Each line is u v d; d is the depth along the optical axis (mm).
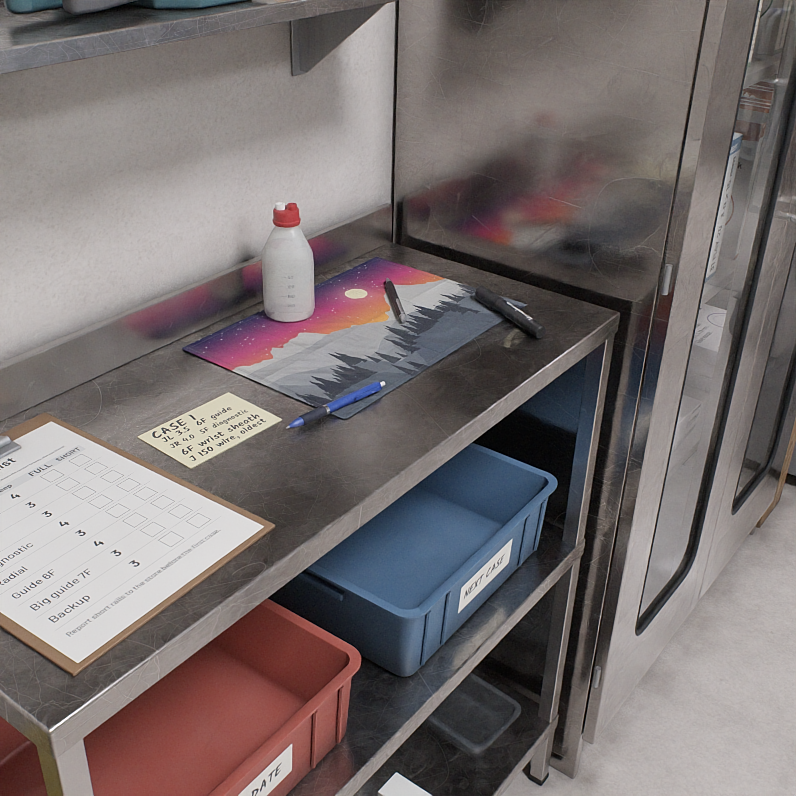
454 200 1448
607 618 1587
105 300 1139
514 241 1412
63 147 1029
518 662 1753
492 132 1365
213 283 1241
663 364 1353
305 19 1228
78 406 1083
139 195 1129
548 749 1737
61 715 715
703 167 1227
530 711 1714
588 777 1793
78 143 1042
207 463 995
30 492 939
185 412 1078
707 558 1979
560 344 1242
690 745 1861
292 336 1238
